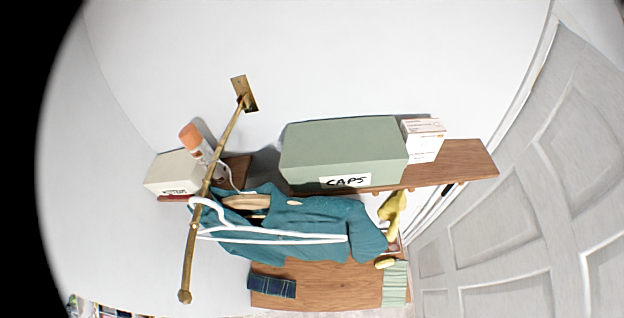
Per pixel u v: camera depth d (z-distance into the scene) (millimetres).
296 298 908
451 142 518
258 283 901
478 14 224
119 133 240
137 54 162
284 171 352
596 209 150
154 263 330
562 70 213
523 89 347
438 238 1117
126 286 171
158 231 393
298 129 409
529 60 282
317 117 431
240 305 776
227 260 798
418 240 1480
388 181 423
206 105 344
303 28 258
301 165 349
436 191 822
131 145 298
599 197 146
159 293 299
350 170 369
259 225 510
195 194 412
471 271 689
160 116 321
